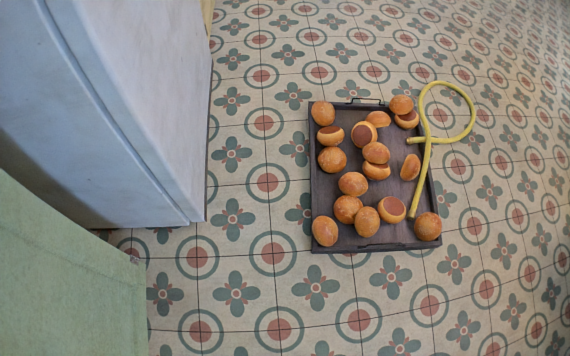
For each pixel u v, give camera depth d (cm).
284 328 74.1
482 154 96.1
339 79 108.7
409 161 84.6
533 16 145.2
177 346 71.0
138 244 83.0
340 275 80.1
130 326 57.5
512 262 79.4
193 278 79.4
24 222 30.2
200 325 74.0
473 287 77.0
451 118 102.4
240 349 71.5
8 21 20.5
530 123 103.2
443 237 84.0
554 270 76.6
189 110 70.1
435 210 83.7
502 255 80.6
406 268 80.5
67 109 35.9
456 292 76.7
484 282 77.4
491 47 122.7
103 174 53.1
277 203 88.9
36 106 33.7
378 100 104.8
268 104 103.6
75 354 35.3
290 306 76.7
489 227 84.8
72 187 56.5
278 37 118.5
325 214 86.1
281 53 114.3
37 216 33.4
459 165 94.2
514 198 88.9
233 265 81.3
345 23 123.3
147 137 45.0
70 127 39.5
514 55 122.0
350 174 85.4
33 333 27.2
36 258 32.3
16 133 37.6
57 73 29.8
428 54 116.6
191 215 74.8
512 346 67.3
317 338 72.9
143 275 68.8
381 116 91.5
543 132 101.5
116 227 80.0
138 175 54.9
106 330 47.3
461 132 99.9
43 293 32.1
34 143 41.0
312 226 79.3
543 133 101.3
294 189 90.7
